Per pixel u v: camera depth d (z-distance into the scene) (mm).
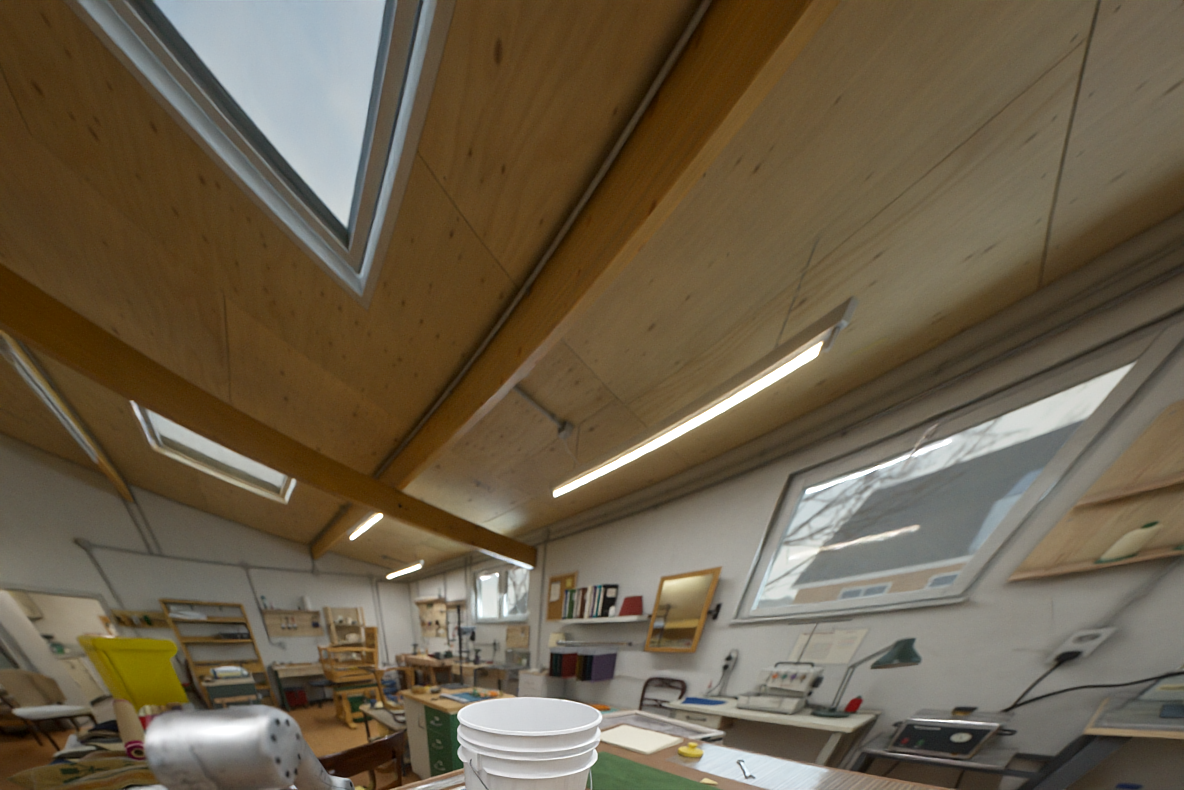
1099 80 1405
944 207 1567
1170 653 1810
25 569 4700
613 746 1506
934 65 1318
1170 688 1704
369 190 1578
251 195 1642
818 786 1106
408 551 5539
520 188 1463
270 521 5116
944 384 1988
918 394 2035
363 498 2999
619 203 1375
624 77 1281
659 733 1634
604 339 1880
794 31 1091
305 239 1721
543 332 1661
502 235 1571
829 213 1531
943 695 2159
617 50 1250
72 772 1695
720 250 1589
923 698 2207
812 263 1648
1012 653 2003
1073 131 1478
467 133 1383
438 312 1848
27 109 1683
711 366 2001
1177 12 1343
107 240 1982
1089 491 1828
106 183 1782
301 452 2699
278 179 1623
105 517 4842
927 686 2187
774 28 1104
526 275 1672
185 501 5010
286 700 6199
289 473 2714
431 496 3583
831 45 1265
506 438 2593
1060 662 1901
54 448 4403
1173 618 1793
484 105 1337
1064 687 1948
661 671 3323
